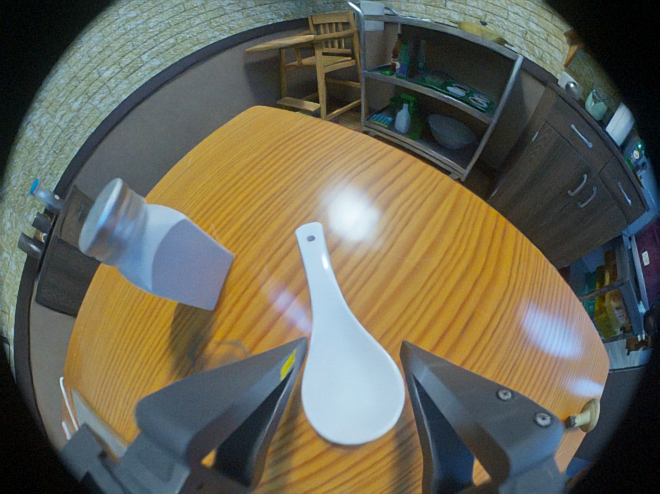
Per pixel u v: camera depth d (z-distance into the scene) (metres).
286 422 0.090
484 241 0.120
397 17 0.337
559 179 0.404
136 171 0.731
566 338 0.075
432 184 0.143
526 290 0.100
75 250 0.315
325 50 0.878
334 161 0.162
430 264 0.119
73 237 0.311
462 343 0.097
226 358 0.107
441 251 0.121
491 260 0.114
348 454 0.078
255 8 0.457
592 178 0.232
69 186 0.350
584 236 0.392
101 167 0.505
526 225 0.719
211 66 0.652
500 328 0.095
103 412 0.077
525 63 0.265
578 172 0.291
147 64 0.351
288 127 0.196
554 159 0.375
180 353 0.110
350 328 0.096
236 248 0.138
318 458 0.078
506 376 0.081
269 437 0.051
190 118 0.817
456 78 0.665
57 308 0.248
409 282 0.116
